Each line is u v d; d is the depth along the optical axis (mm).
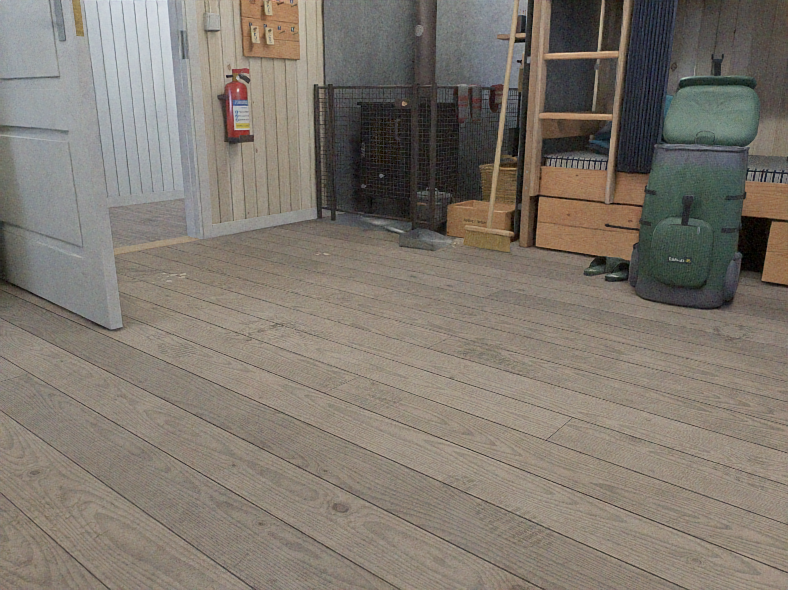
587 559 1062
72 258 2144
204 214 3431
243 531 1125
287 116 3756
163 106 4602
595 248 3080
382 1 4150
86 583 1002
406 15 4353
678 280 2319
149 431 1460
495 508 1193
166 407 1573
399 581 1011
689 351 1948
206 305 2350
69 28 1820
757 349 1968
